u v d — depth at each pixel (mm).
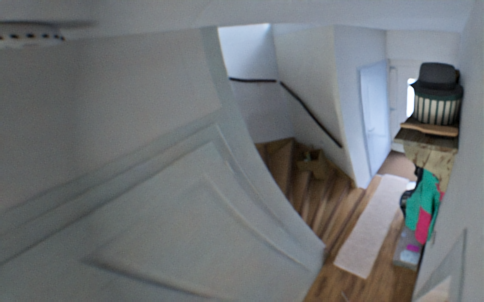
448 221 408
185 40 284
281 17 669
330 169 2269
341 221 1902
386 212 2309
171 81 267
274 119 1856
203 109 432
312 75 1665
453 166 641
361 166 2491
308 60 1584
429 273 491
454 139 623
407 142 605
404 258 1469
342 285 1273
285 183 1459
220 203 500
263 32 1385
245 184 684
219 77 490
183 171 327
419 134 644
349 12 865
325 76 1627
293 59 1628
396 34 2480
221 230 469
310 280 1171
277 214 922
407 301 1201
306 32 1423
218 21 365
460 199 315
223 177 537
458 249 195
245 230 627
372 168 2879
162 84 234
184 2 143
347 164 2234
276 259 824
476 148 269
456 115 730
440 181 727
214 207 459
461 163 423
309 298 1035
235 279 453
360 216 2193
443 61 2518
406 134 639
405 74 2891
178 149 314
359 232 1956
